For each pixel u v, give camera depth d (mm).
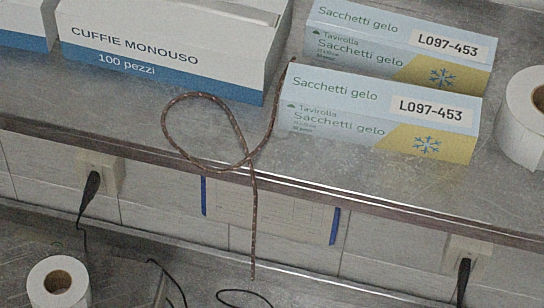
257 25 1080
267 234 1714
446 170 1071
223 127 1092
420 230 1586
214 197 1628
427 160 1078
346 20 1121
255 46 1062
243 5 1098
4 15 1104
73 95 1109
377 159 1076
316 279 1735
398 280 1725
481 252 1512
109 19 1076
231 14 1084
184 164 1084
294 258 1753
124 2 1091
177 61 1088
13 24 1113
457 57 1097
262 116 1103
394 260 1676
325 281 1733
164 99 1111
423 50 1101
